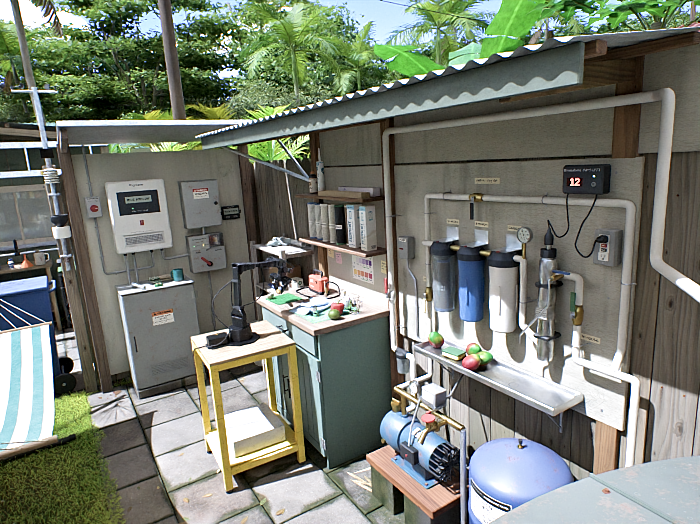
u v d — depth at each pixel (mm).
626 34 1078
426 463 2164
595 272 1704
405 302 2698
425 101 1425
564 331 1852
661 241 1424
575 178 1654
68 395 3876
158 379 3808
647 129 1494
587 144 1665
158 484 2719
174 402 3668
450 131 2206
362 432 2857
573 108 1638
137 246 3761
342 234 2983
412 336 2694
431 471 2154
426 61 4548
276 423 2819
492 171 2022
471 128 2097
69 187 3535
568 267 1792
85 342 3823
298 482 2667
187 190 3940
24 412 2333
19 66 33244
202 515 2457
